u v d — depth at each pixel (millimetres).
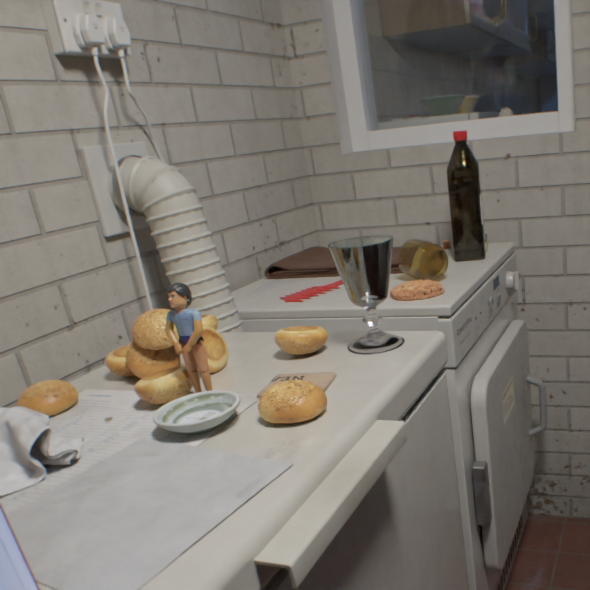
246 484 574
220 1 1336
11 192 903
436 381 947
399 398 787
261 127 1507
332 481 604
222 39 1350
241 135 1433
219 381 848
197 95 1284
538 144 1526
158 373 794
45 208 960
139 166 1045
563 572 1706
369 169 1671
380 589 756
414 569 868
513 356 1460
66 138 990
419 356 869
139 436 700
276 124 1567
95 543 507
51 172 967
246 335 1045
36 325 955
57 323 991
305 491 576
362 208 1721
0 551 391
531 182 1567
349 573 674
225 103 1373
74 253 1017
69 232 1006
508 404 1420
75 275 1021
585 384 1746
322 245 1801
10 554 408
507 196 1598
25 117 917
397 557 806
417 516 873
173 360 875
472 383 1261
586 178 1526
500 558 1391
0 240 891
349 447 658
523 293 1691
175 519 529
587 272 1619
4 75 879
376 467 641
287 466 598
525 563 1758
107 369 951
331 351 919
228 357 943
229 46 1375
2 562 390
